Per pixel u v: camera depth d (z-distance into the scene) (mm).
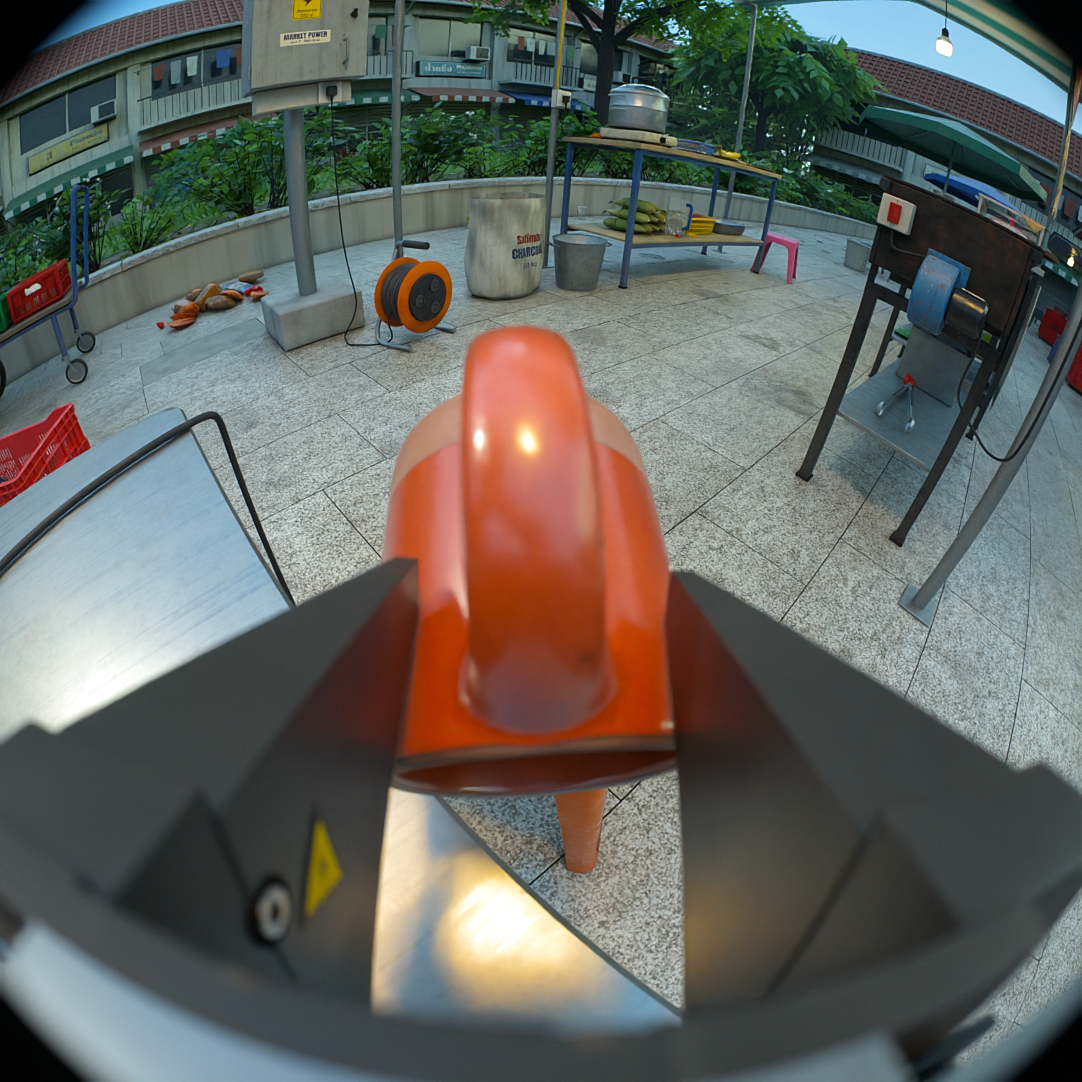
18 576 218
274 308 1584
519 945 136
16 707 157
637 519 125
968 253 632
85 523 260
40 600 209
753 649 66
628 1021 115
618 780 144
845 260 4269
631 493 130
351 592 80
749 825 52
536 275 2085
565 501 69
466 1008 117
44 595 212
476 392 75
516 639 72
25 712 157
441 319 1708
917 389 1324
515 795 149
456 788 140
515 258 1926
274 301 1645
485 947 134
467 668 87
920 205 658
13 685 165
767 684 57
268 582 242
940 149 3693
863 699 52
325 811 51
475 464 70
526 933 139
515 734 84
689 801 75
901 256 752
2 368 1479
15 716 153
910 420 1084
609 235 2241
